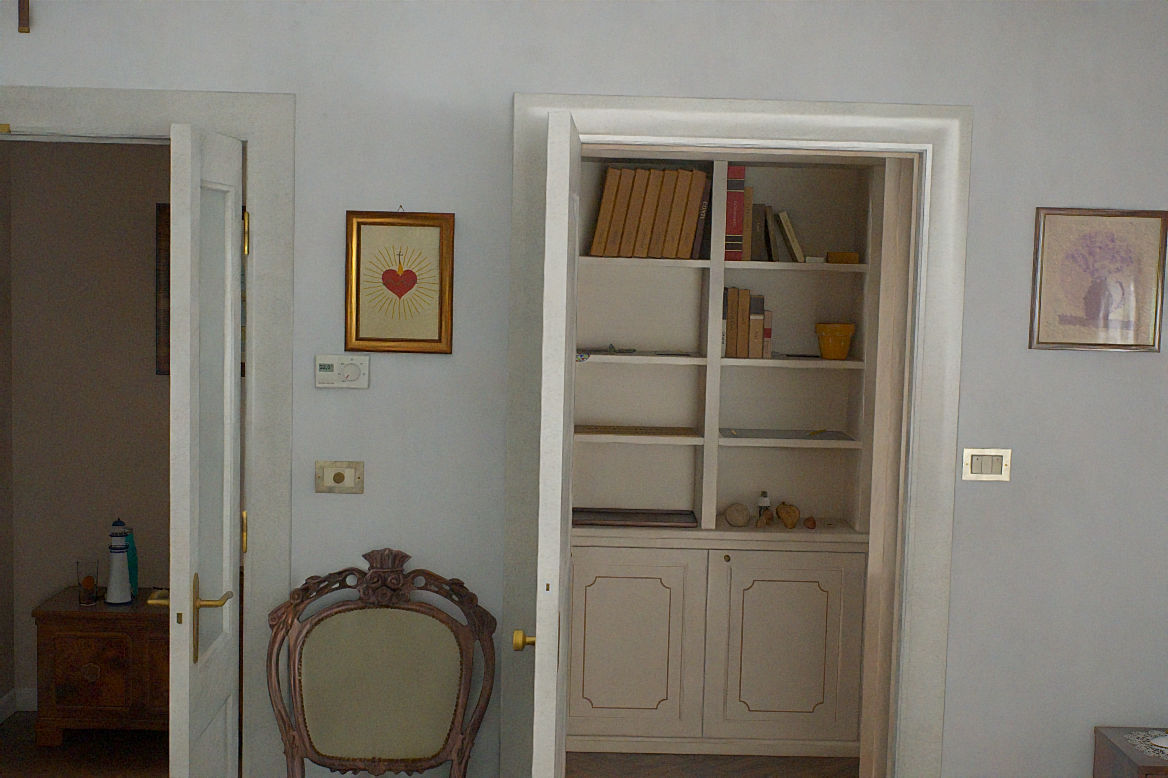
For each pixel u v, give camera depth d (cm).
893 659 399.2
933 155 382.1
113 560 568.3
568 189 294.2
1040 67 381.7
